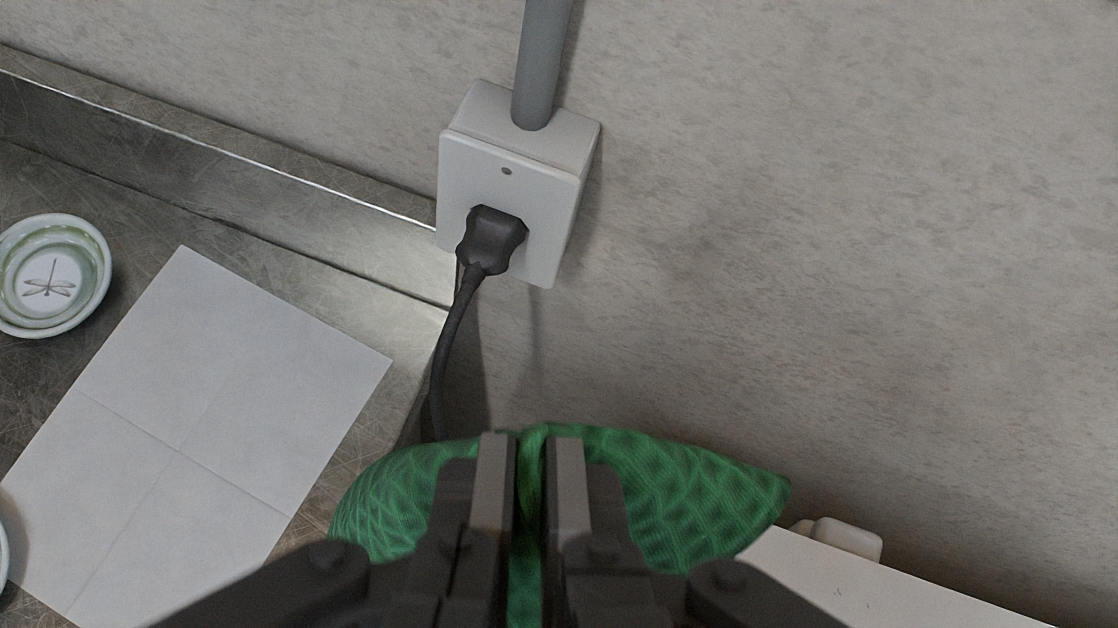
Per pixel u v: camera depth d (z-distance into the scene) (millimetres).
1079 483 662
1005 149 424
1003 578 864
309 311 674
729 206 534
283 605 126
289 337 664
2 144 697
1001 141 421
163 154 633
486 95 505
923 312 555
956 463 701
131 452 615
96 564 582
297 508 615
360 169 632
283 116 607
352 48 524
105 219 682
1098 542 733
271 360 655
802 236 534
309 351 661
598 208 579
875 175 471
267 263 685
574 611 125
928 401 639
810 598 627
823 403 692
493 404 913
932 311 551
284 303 674
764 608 134
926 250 506
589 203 578
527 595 184
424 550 142
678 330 673
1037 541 770
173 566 589
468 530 148
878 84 419
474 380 878
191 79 604
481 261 520
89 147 662
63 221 655
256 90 591
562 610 145
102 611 570
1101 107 382
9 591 566
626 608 124
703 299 627
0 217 672
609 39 454
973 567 865
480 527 151
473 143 488
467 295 513
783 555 637
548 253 553
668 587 146
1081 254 463
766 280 583
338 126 596
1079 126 396
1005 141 420
